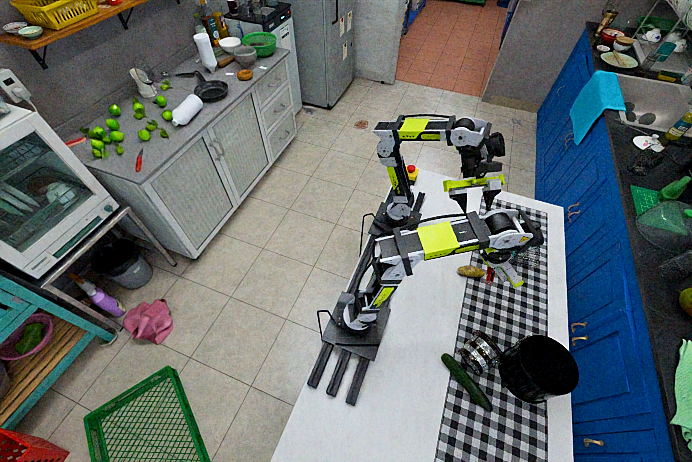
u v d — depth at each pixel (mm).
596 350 1233
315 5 2488
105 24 1630
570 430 895
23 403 1437
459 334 1057
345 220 2349
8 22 1293
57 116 1554
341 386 954
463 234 662
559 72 2926
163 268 2074
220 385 1653
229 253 2154
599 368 1192
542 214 1389
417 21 4718
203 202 1930
